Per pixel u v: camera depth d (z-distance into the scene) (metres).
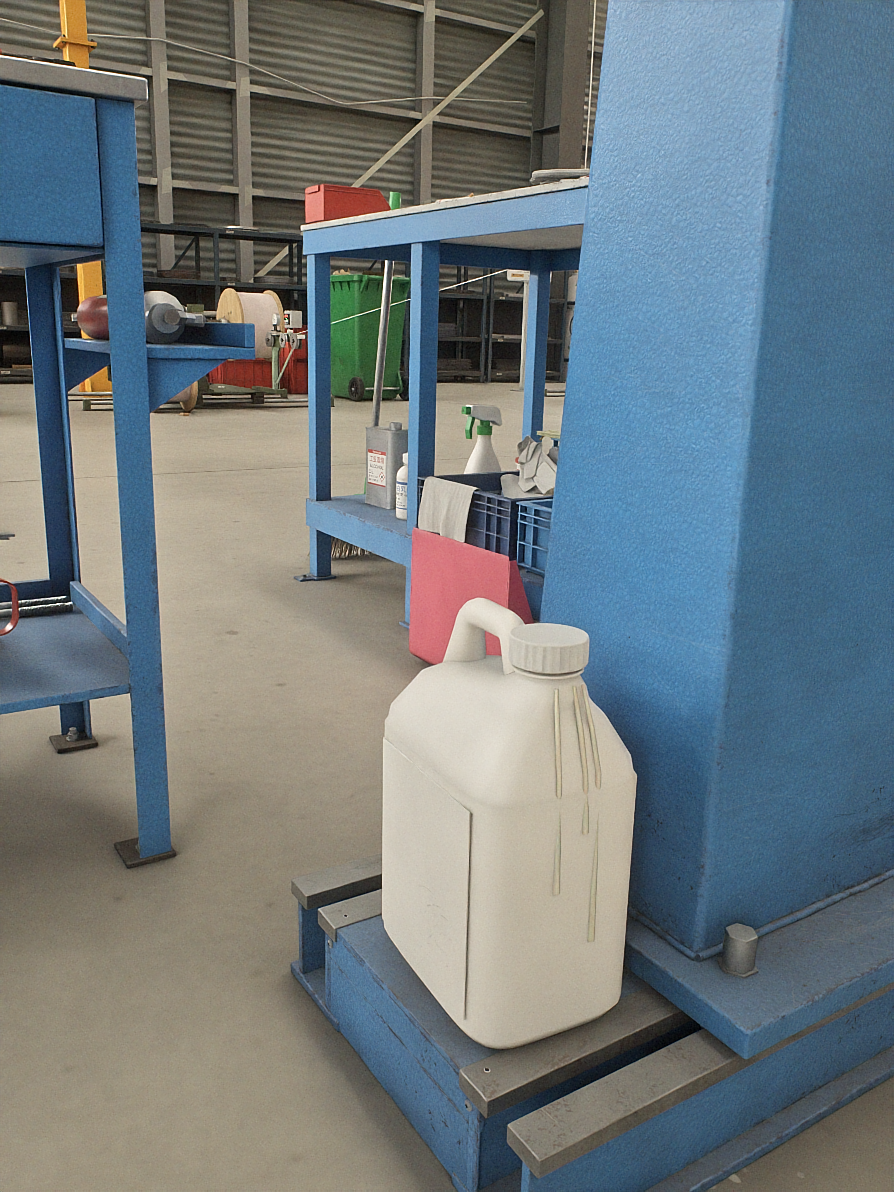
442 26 11.978
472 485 1.973
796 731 0.765
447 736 0.689
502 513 1.719
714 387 0.693
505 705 0.662
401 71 11.857
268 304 7.016
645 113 0.727
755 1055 0.704
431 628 1.721
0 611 1.258
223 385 7.786
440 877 0.698
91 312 1.231
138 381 0.982
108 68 9.982
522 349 10.283
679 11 0.693
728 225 0.672
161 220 10.588
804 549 0.728
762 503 0.693
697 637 0.726
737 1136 0.738
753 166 0.651
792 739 0.764
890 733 0.837
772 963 0.751
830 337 0.698
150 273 9.582
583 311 0.802
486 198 1.610
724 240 0.676
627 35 0.736
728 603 0.699
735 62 0.656
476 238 2.249
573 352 0.816
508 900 0.653
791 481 0.705
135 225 0.947
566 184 1.444
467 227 1.671
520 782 0.638
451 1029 0.713
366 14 11.470
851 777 0.818
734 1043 0.688
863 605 0.781
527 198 1.529
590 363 0.800
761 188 0.647
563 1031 0.712
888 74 0.678
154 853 1.111
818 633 0.756
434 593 1.701
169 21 10.341
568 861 0.666
